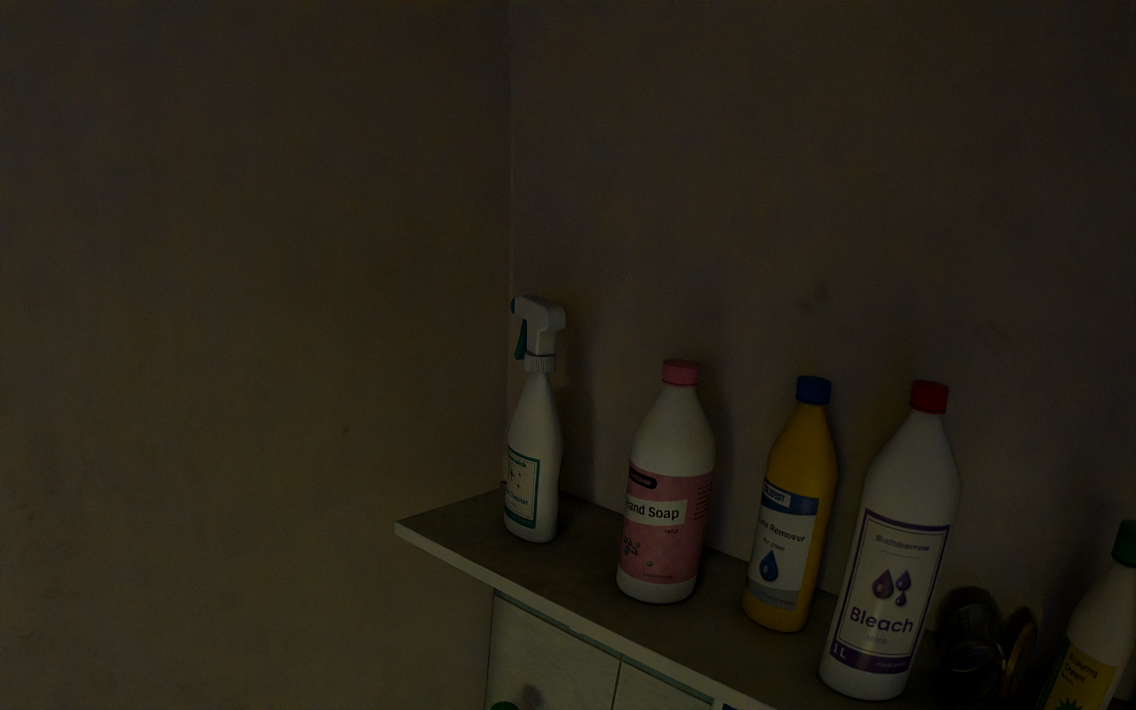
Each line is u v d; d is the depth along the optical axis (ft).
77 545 2.570
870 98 1.990
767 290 2.476
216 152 2.578
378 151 2.954
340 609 3.317
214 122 2.547
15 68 2.108
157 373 2.628
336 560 3.248
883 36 1.884
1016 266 1.683
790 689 1.894
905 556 1.650
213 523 2.873
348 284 3.005
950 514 1.590
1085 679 1.174
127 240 2.466
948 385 1.949
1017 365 1.728
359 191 2.944
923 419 1.632
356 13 2.760
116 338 2.516
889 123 1.957
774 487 2.168
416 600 3.573
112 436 2.576
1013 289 1.705
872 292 2.138
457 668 3.857
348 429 3.146
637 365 3.006
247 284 2.758
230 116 2.575
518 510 2.953
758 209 2.444
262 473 2.955
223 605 2.969
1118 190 1.314
